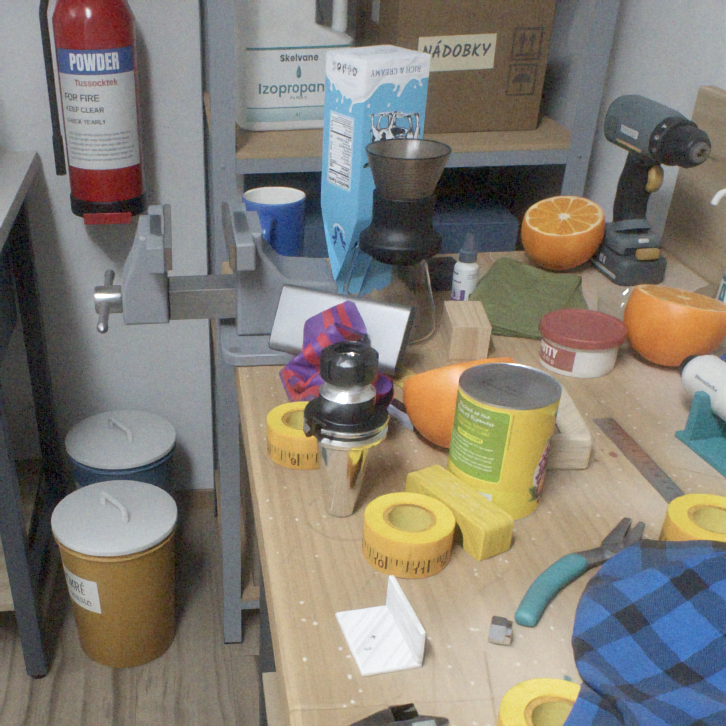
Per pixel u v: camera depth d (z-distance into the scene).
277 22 1.400
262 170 1.393
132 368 2.120
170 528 1.734
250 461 0.815
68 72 1.627
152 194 1.904
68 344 2.078
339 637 0.613
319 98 1.468
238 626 1.897
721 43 1.126
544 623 0.622
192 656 1.893
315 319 0.907
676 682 0.565
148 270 0.905
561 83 1.596
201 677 1.843
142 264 0.935
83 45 1.590
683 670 0.574
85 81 1.623
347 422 0.669
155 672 1.856
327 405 0.669
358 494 0.720
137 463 1.931
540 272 1.134
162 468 1.993
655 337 0.896
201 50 1.716
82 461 1.945
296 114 1.477
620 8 1.375
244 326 0.977
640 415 0.858
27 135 1.825
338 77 0.981
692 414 0.797
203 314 0.986
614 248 1.127
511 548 0.691
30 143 1.834
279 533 0.712
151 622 1.820
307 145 1.411
